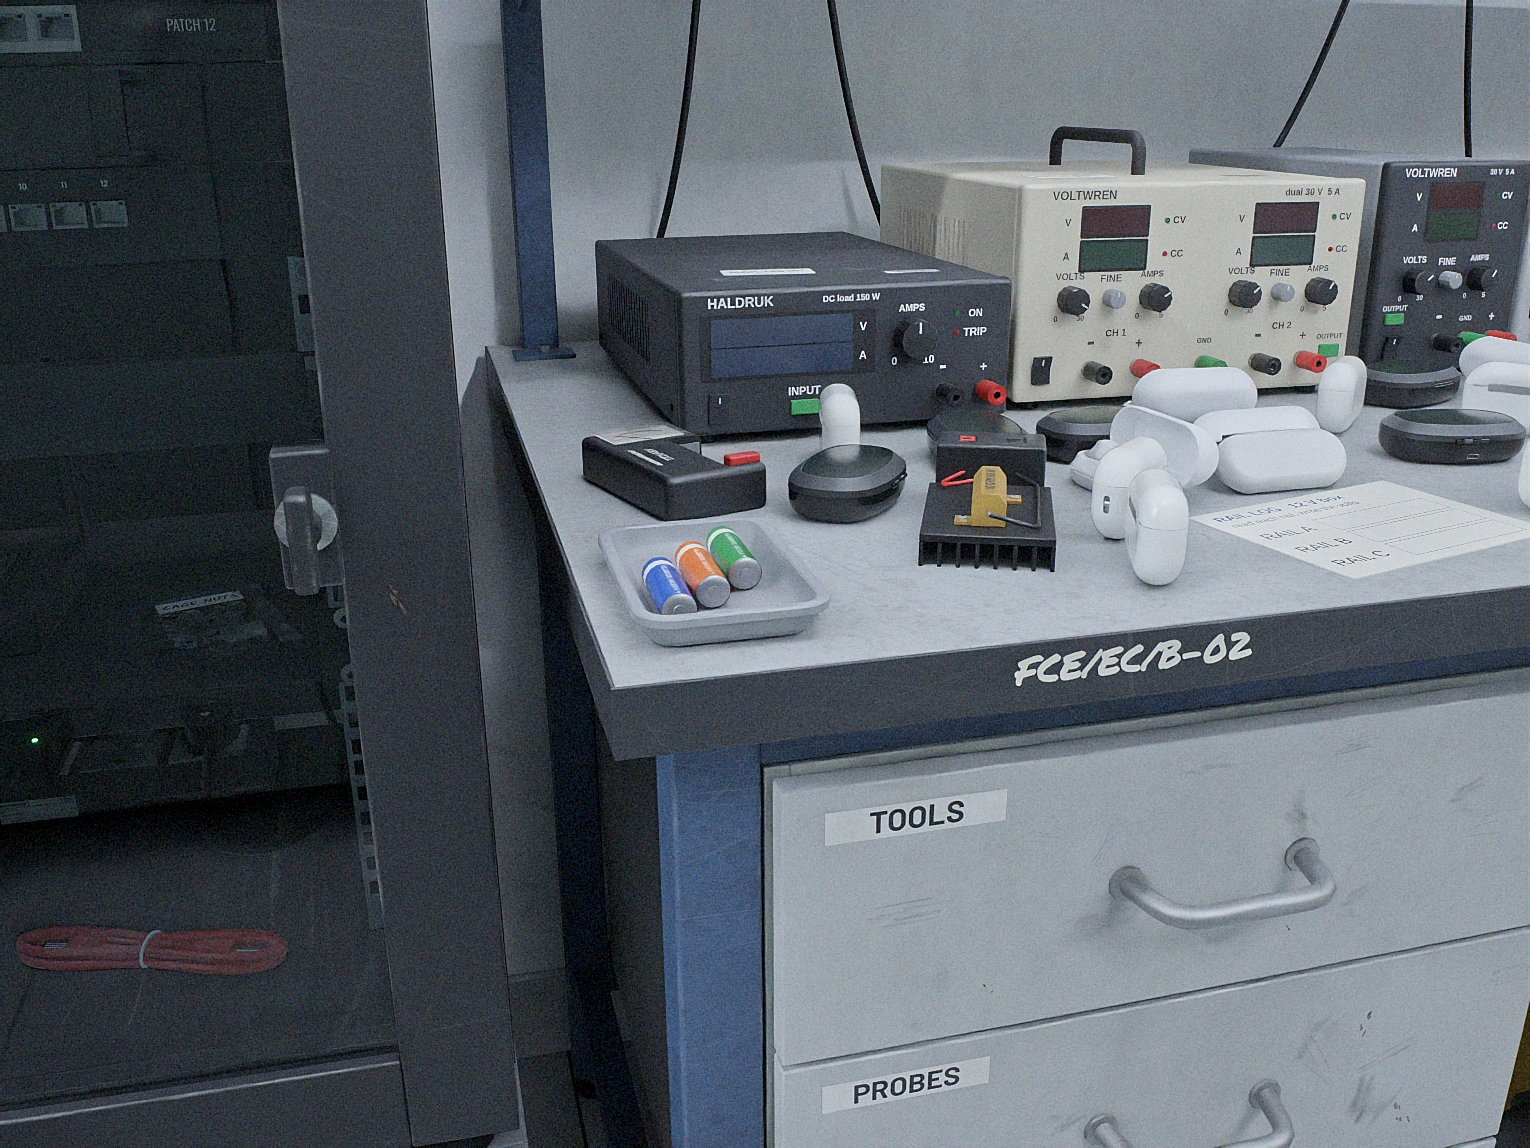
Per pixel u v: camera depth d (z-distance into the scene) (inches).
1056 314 35.62
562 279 47.27
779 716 20.67
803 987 24.24
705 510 27.47
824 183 48.45
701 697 20.24
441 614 23.53
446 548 23.17
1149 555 23.04
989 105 49.01
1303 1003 27.56
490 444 48.53
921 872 24.06
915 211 42.27
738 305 32.11
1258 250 36.35
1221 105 51.22
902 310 33.24
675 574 22.38
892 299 33.08
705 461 28.04
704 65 46.10
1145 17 49.37
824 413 30.18
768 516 27.73
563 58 44.91
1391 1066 28.89
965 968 25.02
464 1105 26.95
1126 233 35.31
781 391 33.09
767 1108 25.88
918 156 48.97
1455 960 28.31
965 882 24.37
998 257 36.33
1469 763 26.55
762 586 23.49
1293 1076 28.20
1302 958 27.13
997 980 25.31
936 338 33.08
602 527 27.12
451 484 22.83
